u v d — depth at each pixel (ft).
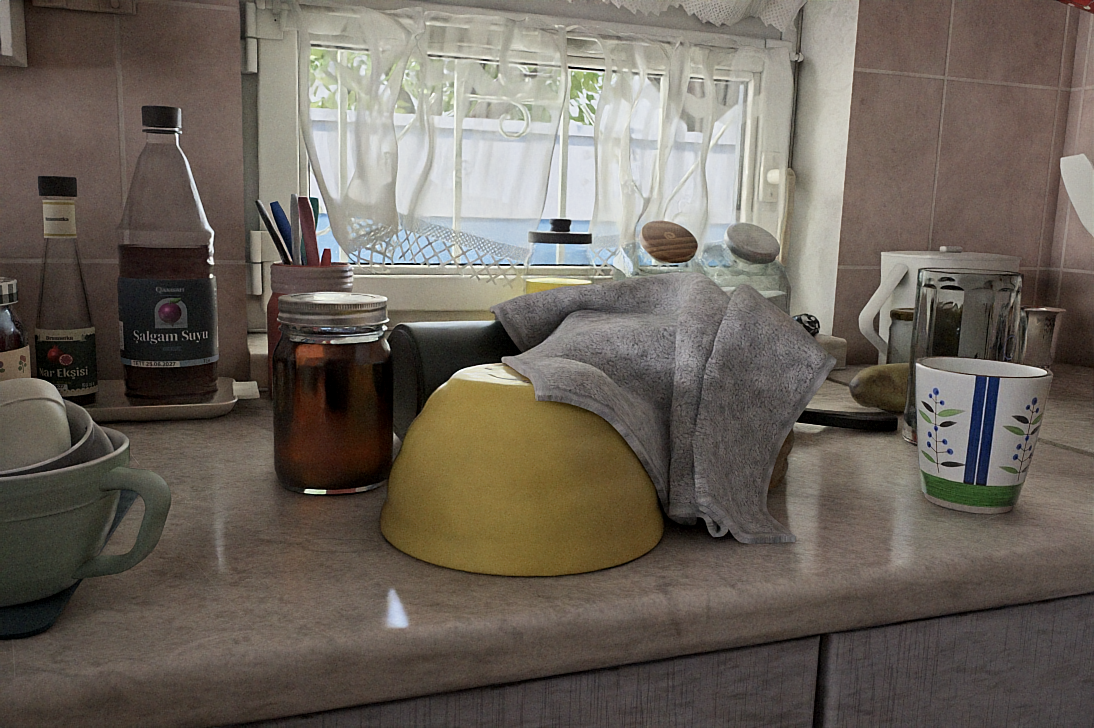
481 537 1.661
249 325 3.609
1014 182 4.291
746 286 2.271
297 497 2.060
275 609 1.495
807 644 1.789
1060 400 3.456
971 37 4.075
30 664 1.297
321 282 2.892
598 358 2.071
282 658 1.363
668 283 2.475
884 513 2.074
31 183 2.933
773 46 4.120
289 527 1.870
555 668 1.515
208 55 3.046
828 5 4.035
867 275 4.094
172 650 1.350
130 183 3.029
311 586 1.588
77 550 1.459
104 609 1.476
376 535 1.840
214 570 1.643
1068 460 2.586
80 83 2.934
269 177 3.486
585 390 1.758
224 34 3.052
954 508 2.108
